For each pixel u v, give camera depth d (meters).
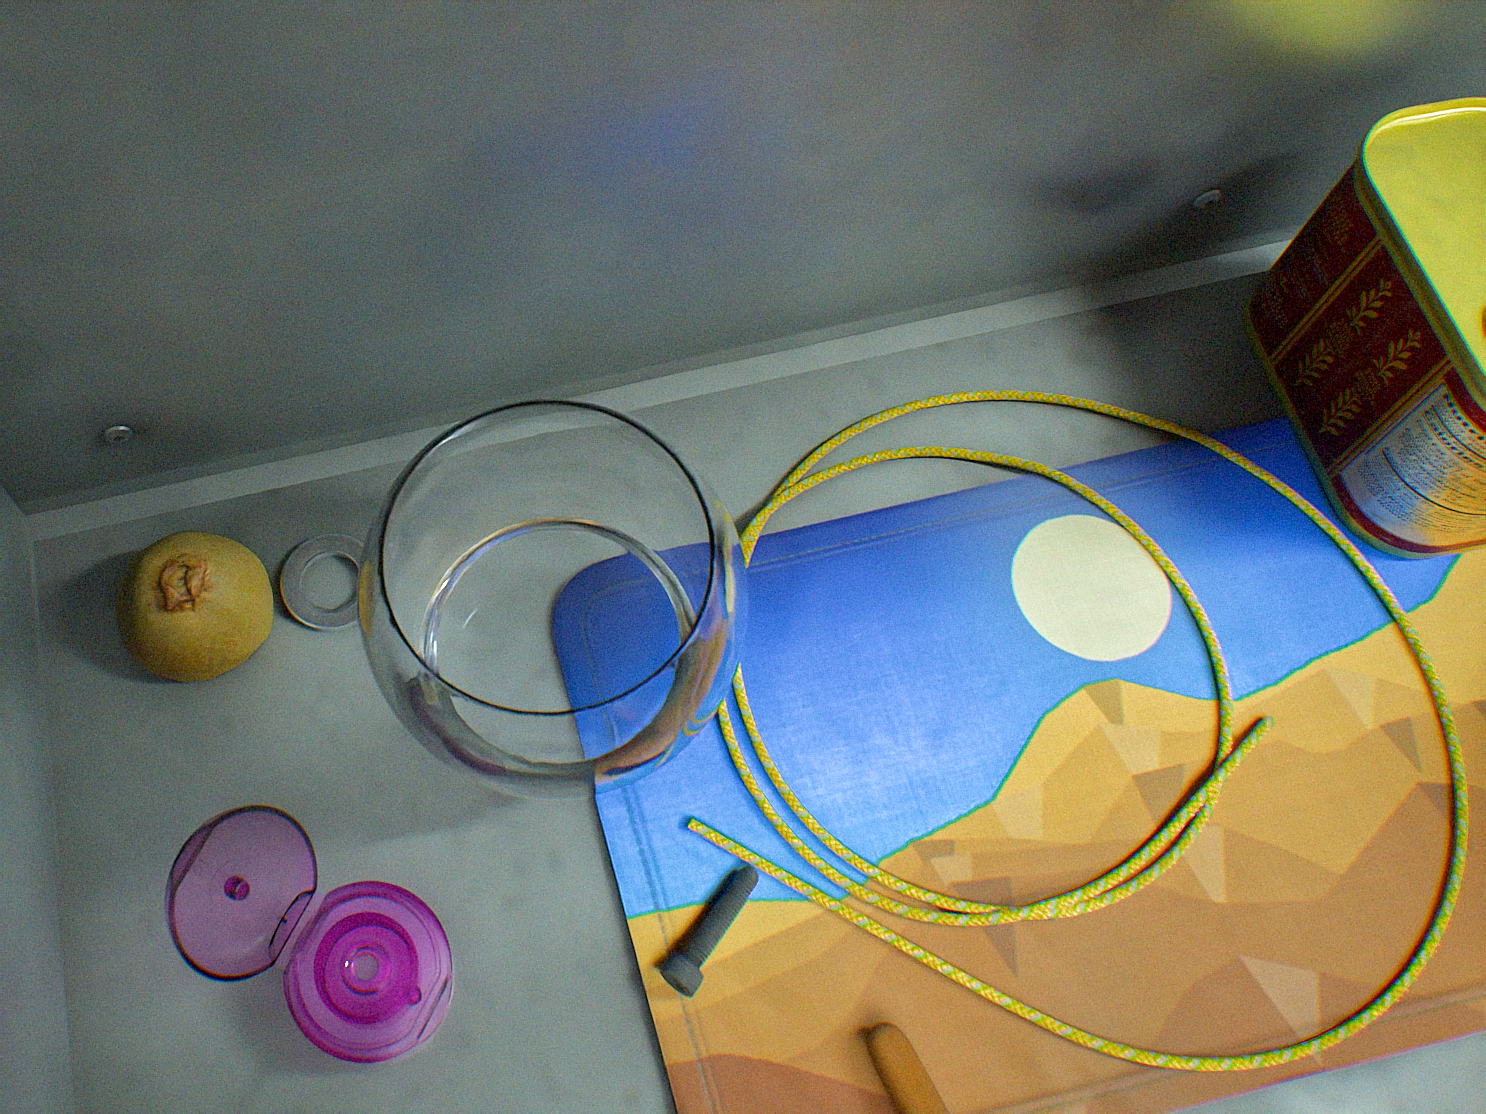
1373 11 0.380
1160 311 0.472
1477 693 0.406
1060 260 0.460
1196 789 0.397
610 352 0.447
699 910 0.388
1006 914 0.378
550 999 0.381
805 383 0.466
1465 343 0.365
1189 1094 0.362
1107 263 0.469
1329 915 0.380
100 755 0.418
